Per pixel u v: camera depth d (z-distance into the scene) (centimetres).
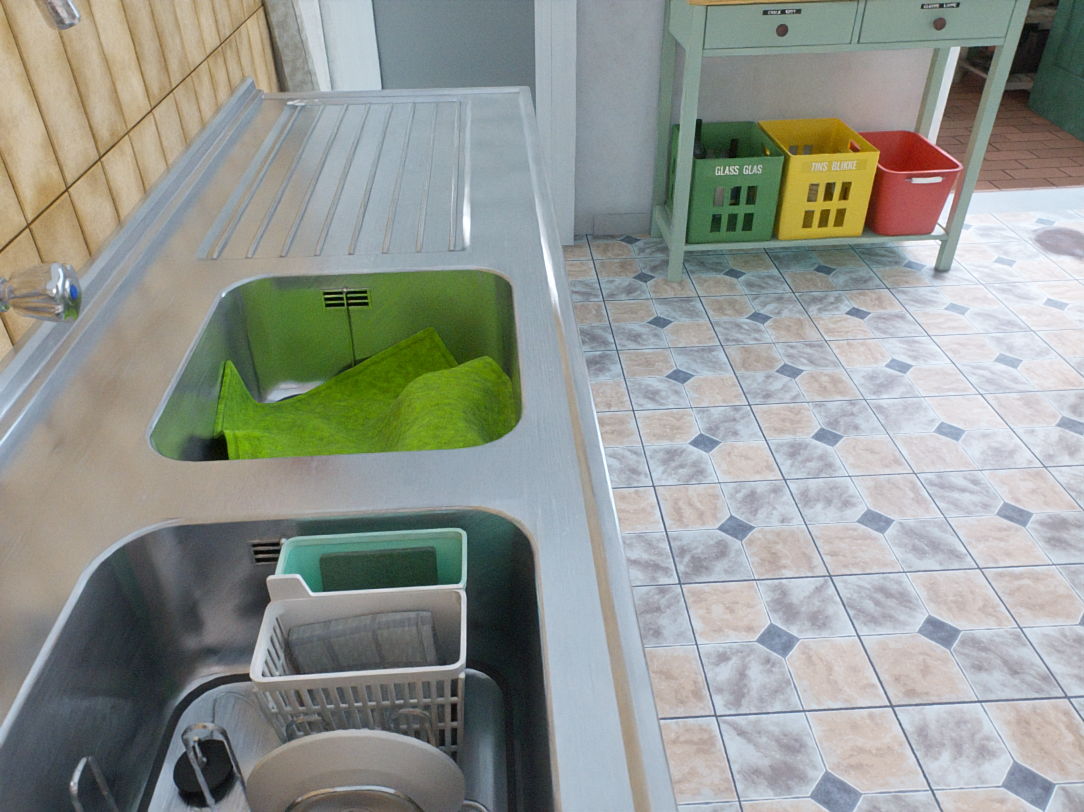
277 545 69.1
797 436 208.9
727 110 288.5
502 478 71.1
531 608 65.6
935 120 295.3
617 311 262.2
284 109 160.0
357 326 107.5
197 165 131.0
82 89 99.6
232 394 98.2
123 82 110.8
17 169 85.1
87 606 62.5
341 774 54.5
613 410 219.0
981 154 260.1
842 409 218.0
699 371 233.6
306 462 73.2
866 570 172.2
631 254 295.6
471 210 119.0
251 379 106.3
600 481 69.7
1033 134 392.7
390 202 123.3
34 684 55.6
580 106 284.6
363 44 264.2
